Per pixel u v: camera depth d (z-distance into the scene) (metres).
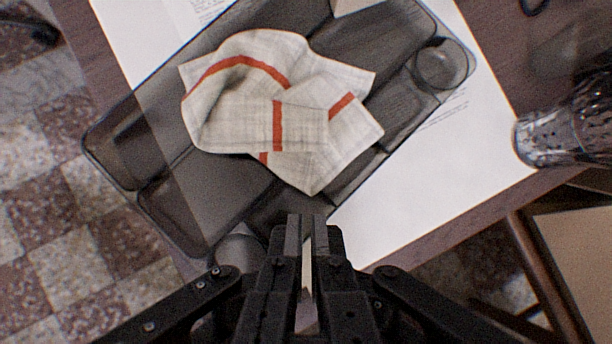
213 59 0.337
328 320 0.092
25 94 1.071
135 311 1.052
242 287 0.120
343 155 0.351
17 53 1.078
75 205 1.060
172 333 0.097
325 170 0.345
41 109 1.072
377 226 0.371
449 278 1.140
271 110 0.334
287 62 0.346
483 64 0.395
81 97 1.085
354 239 0.368
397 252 0.372
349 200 0.371
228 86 0.364
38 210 1.050
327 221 0.367
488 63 0.397
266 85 0.346
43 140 1.066
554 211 0.610
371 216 0.371
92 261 1.052
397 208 0.374
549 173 0.393
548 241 0.589
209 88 0.328
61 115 1.076
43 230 1.047
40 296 1.032
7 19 0.940
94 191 1.068
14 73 1.073
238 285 0.116
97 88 0.358
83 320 1.037
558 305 0.690
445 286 1.137
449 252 1.146
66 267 1.044
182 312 0.101
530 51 0.402
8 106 1.064
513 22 0.403
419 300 0.106
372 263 0.369
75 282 1.043
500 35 0.400
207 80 0.330
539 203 0.637
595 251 0.529
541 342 0.818
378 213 0.372
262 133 0.332
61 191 1.060
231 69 0.342
